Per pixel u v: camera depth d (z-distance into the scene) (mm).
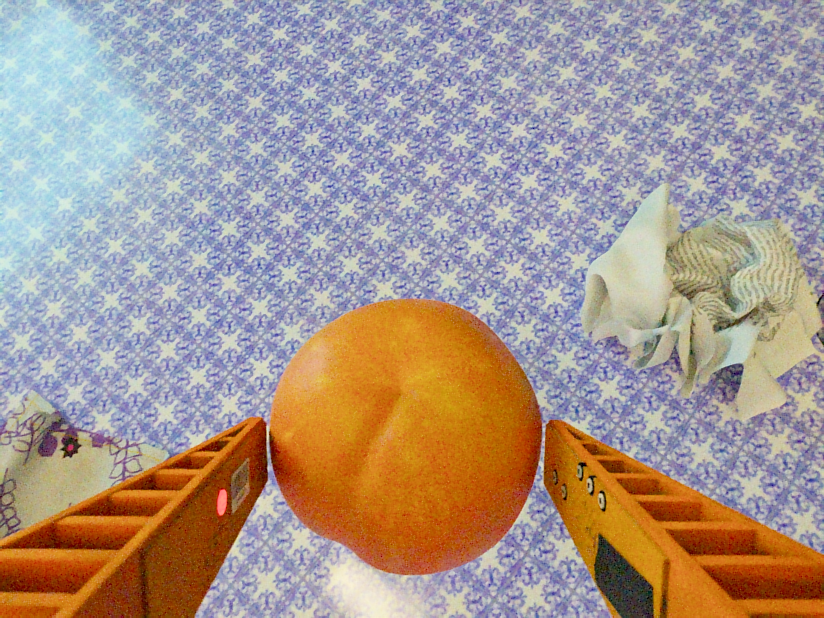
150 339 470
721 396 405
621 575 111
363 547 158
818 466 384
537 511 394
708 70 492
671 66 497
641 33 512
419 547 153
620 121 485
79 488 434
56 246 509
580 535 138
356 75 533
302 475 155
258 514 415
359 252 474
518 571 384
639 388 413
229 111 536
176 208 508
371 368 157
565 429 164
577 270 447
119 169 529
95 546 103
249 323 464
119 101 555
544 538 388
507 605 378
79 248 506
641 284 385
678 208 454
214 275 482
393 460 146
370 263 469
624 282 386
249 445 155
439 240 469
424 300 179
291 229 488
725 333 378
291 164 509
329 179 500
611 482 123
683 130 476
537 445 169
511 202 472
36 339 482
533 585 380
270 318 463
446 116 507
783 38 494
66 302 490
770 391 379
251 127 527
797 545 96
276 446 164
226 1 582
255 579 401
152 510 115
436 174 489
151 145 534
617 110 489
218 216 500
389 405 154
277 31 561
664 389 411
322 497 154
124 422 449
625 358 421
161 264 491
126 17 591
